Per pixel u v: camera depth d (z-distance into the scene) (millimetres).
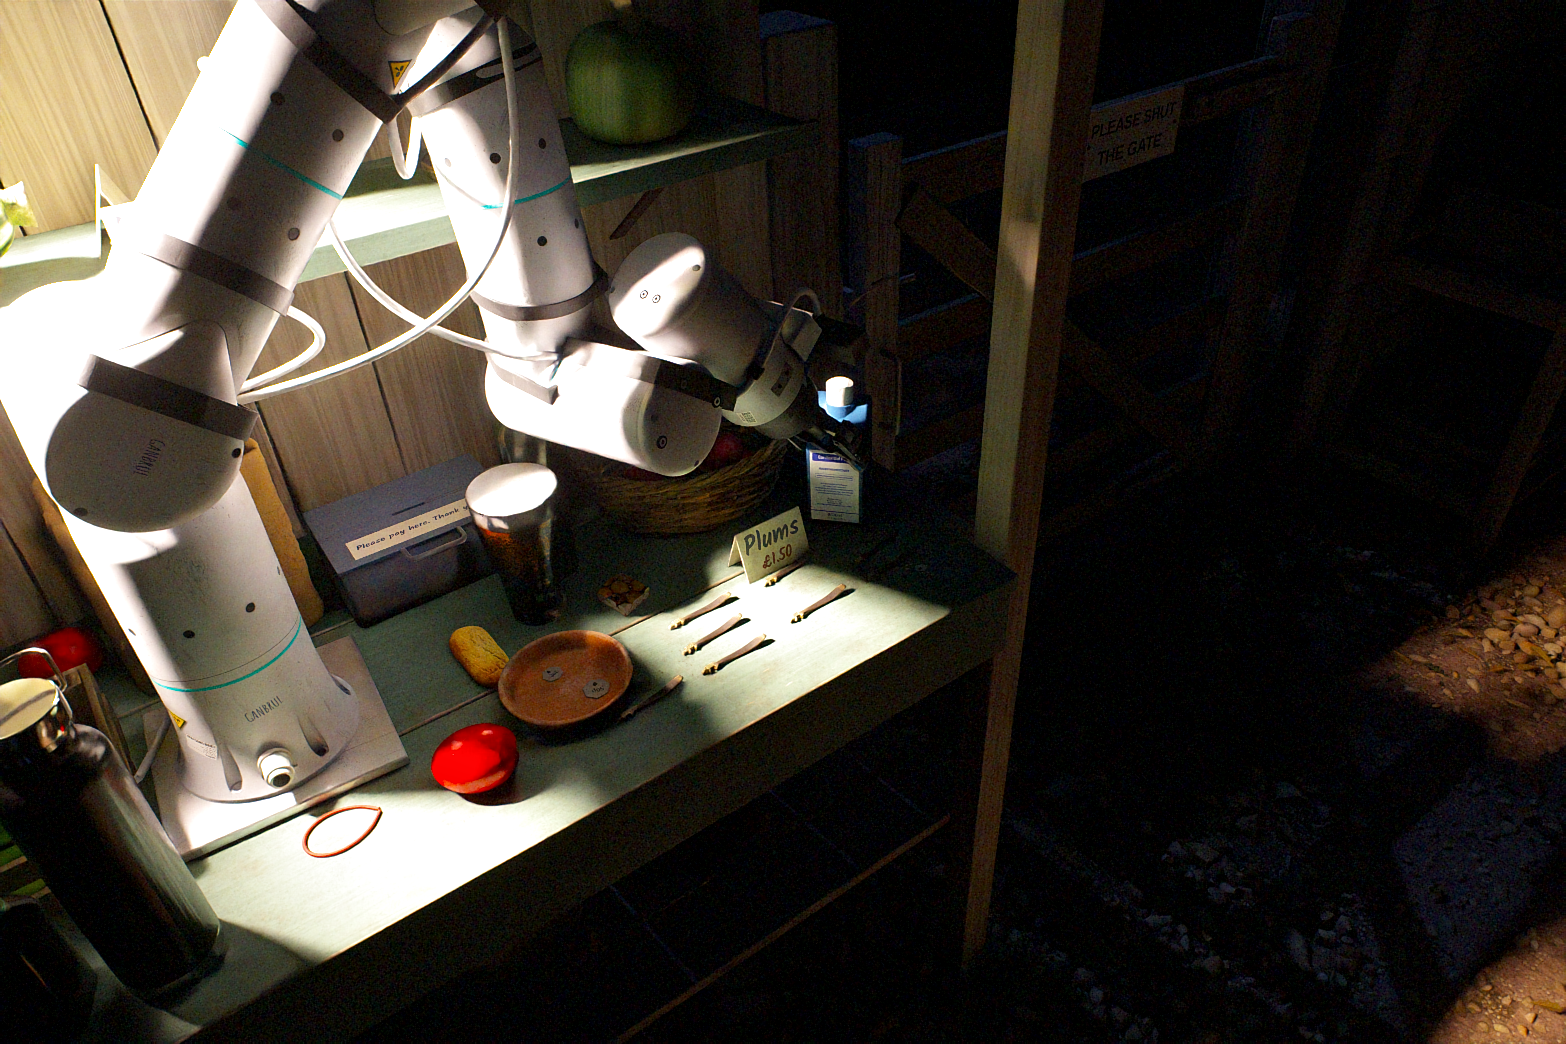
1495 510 2361
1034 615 2347
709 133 1129
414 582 1118
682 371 865
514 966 1297
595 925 1357
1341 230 2312
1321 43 2142
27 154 929
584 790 926
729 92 1254
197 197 656
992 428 1091
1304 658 2207
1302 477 2729
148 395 661
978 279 1789
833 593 1120
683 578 1158
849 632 1078
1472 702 2092
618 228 1267
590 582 1158
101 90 939
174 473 695
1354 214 2275
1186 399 2433
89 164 959
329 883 859
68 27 905
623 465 1302
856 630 1080
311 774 931
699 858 1382
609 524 1244
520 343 897
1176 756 2008
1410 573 2426
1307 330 2467
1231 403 2633
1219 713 2078
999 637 1200
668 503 1168
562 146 844
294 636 903
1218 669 2192
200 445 698
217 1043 791
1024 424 1060
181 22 950
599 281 901
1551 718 2051
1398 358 2751
